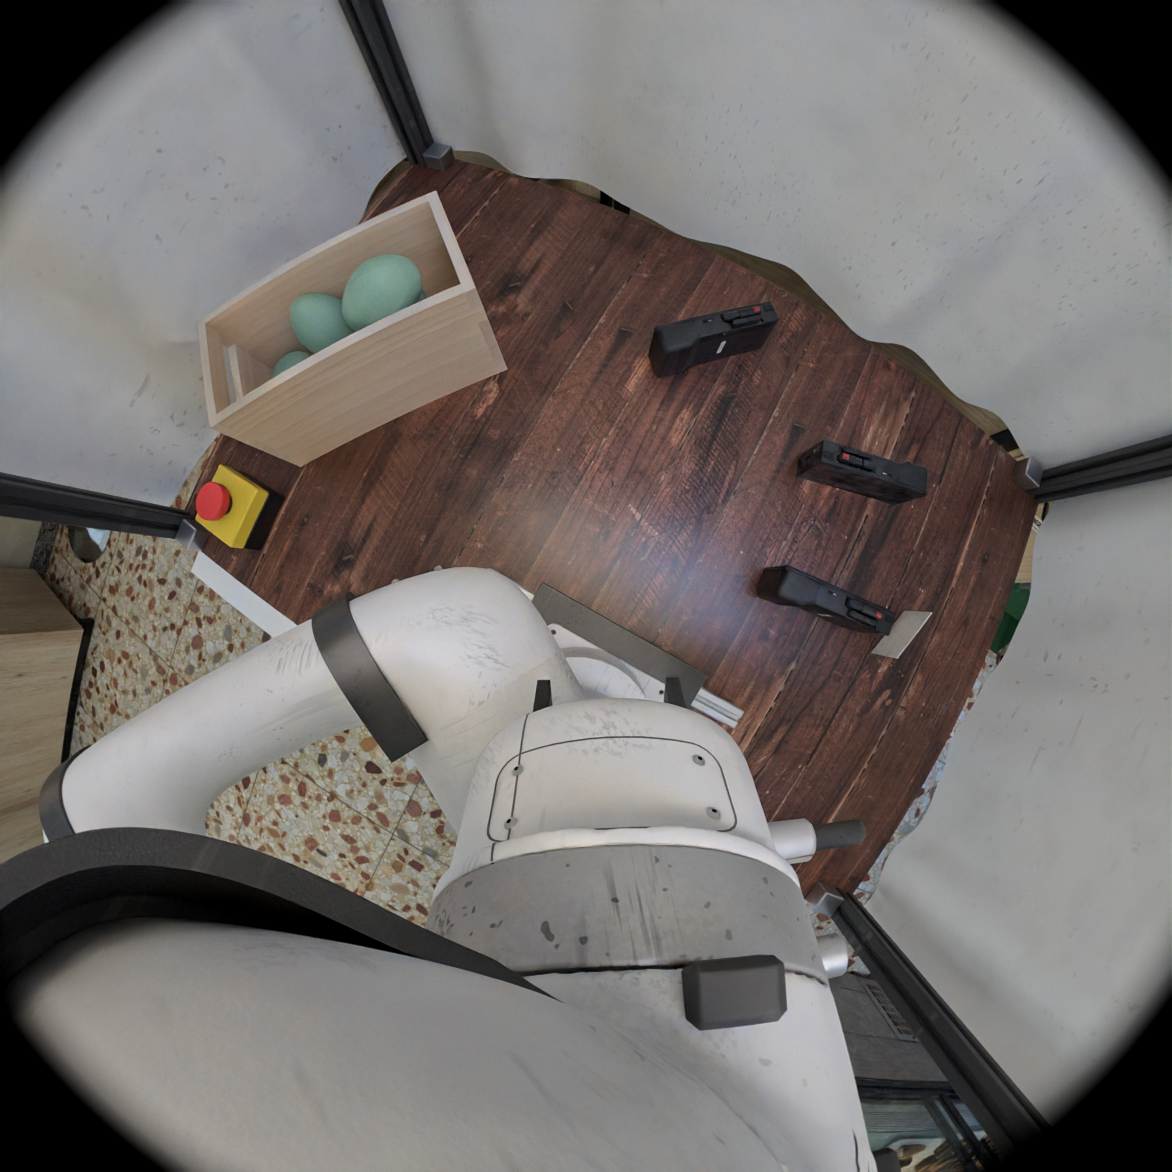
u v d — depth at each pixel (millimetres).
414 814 1199
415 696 169
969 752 431
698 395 478
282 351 439
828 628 472
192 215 310
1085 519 388
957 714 466
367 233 342
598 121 376
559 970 52
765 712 473
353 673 160
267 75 249
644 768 99
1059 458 419
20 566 1116
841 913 438
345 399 406
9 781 909
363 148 429
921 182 262
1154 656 255
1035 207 209
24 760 974
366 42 288
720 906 60
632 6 221
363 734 1205
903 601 470
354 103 365
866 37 176
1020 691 403
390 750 165
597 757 102
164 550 1230
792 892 70
